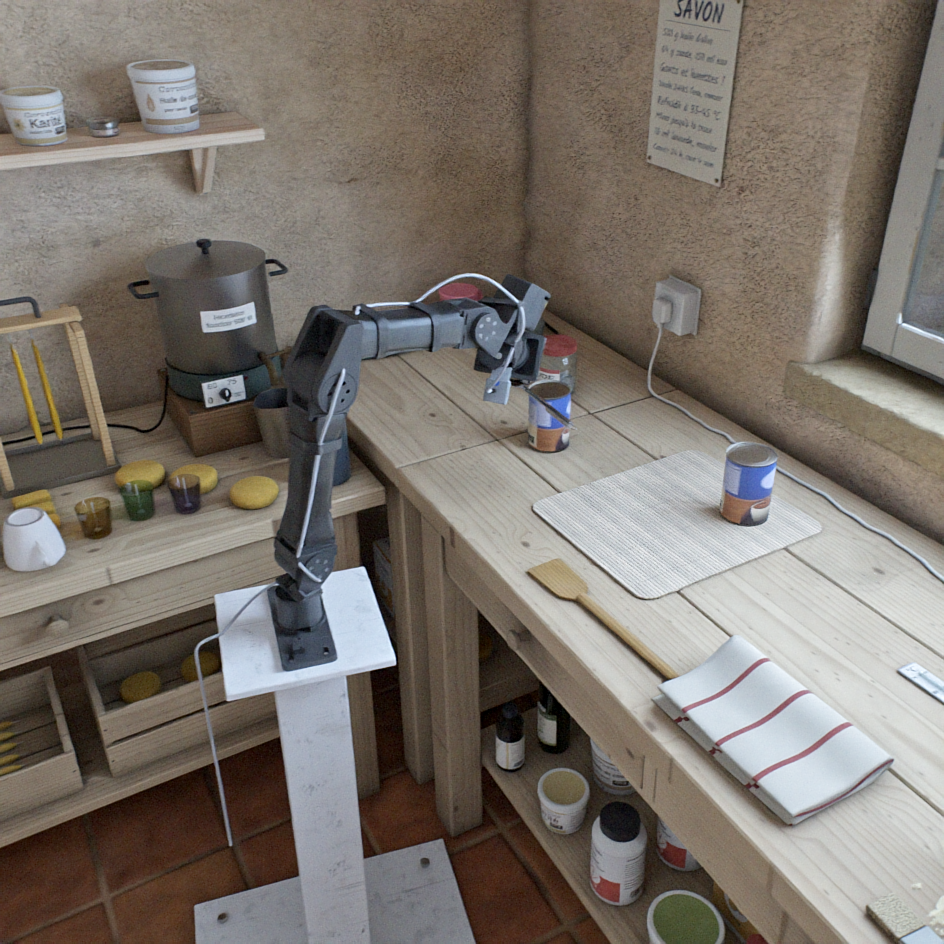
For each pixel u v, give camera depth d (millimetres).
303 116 2110
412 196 2300
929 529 1643
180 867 2163
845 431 1751
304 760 1563
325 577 1440
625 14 1967
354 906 1753
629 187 2081
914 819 1164
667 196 1982
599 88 2095
